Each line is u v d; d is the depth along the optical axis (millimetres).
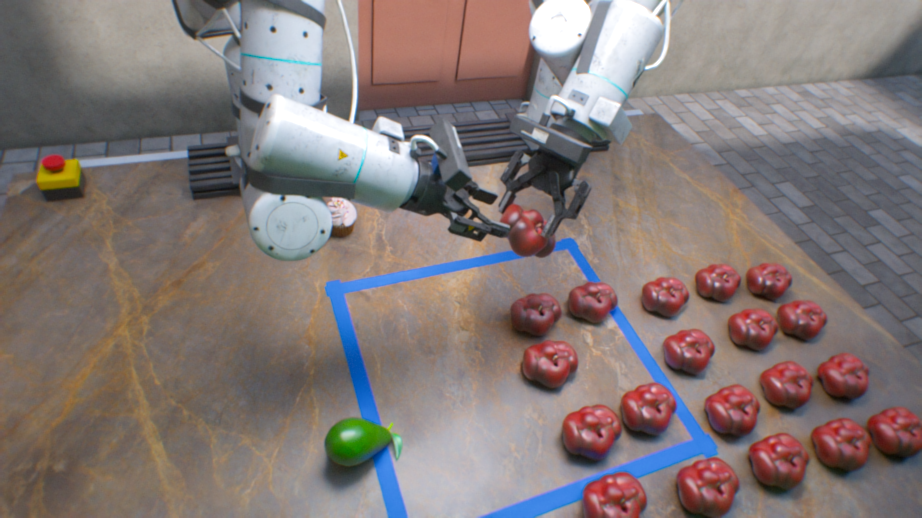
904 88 4133
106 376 913
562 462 920
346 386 962
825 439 967
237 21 1009
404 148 732
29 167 2260
